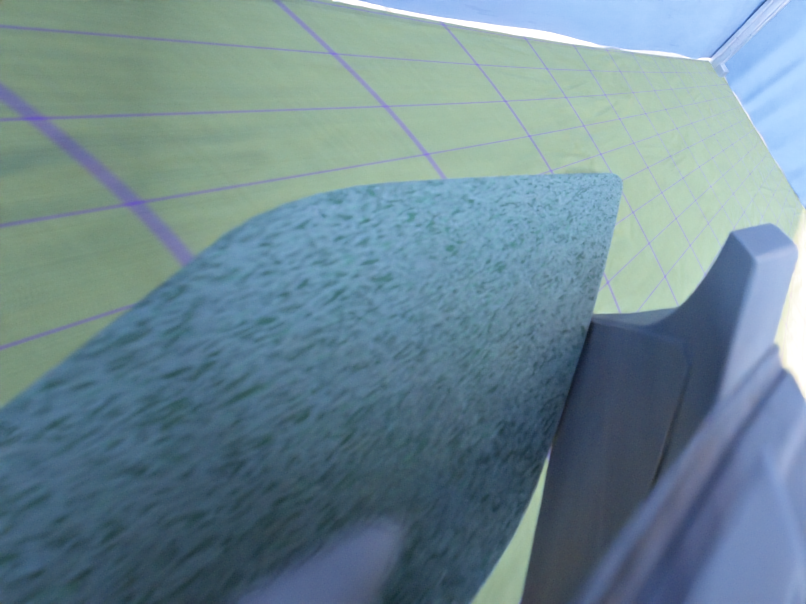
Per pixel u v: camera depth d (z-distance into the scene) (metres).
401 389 0.068
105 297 0.162
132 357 0.059
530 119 0.276
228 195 0.181
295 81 0.211
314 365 0.064
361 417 0.066
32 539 0.056
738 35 0.663
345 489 0.065
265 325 0.063
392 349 0.068
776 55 0.659
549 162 0.266
